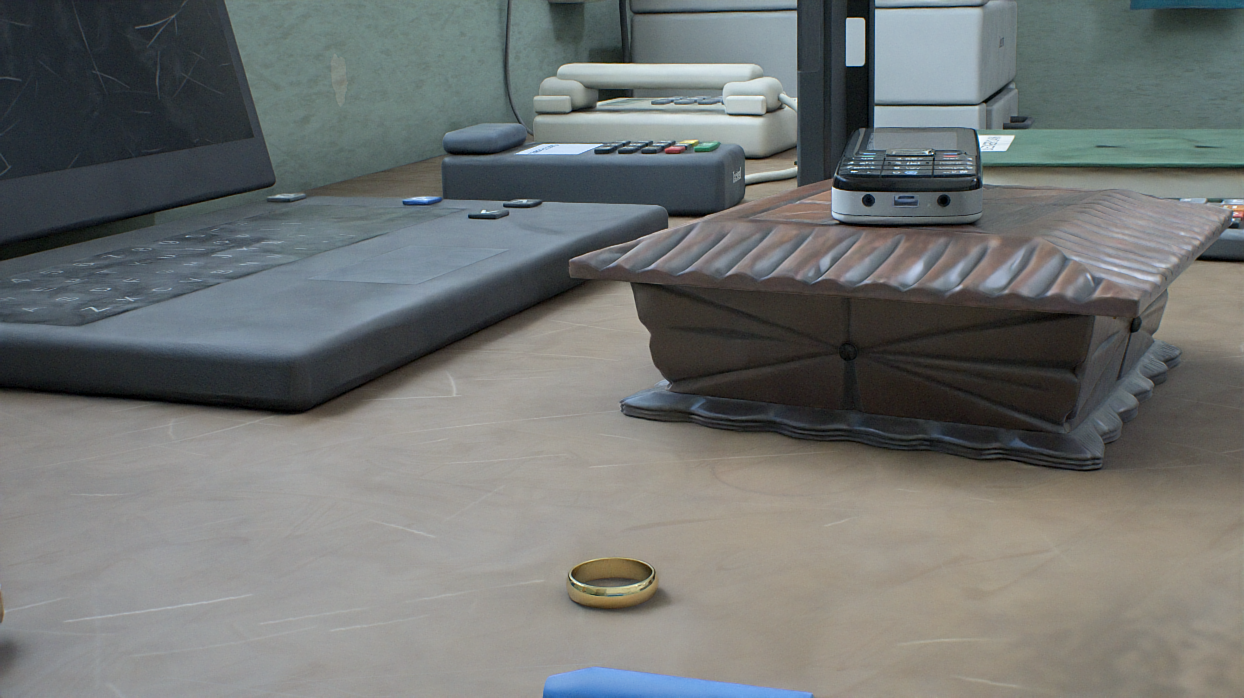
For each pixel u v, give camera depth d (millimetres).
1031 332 437
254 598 362
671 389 502
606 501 423
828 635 333
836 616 343
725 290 478
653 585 354
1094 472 436
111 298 608
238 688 316
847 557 377
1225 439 463
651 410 500
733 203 950
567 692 283
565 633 338
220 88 877
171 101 837
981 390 451
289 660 328
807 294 451
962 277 438
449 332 605
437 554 387
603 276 482
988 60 1542
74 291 625
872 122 714
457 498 429
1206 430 473
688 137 1230
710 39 1566
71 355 546
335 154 1149
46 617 355
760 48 1552
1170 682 307
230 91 885
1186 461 443
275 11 1063
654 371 563
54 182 749
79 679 322
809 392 478
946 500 416
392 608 354
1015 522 398
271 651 333
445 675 319
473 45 1368
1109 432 461
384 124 1219
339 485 443
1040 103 2400
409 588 366
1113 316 411
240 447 483
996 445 449
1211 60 2310
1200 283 692
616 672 284
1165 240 483
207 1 881
